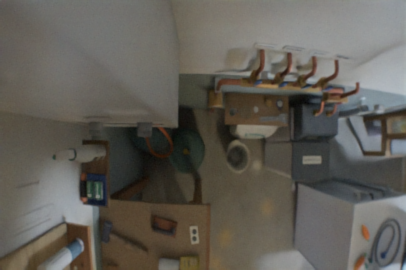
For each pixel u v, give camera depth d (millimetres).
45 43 87
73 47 96
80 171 825
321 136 1184
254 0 420
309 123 1146
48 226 586
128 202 990
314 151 1257
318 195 1447
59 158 590
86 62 118
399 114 1359
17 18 62
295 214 1851
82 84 165
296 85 821
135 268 978
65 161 713
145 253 954
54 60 109
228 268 1836
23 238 461
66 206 706
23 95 188
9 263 379
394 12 339
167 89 422
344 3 369
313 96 1230
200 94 1338
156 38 302
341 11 398
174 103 541
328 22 453
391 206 1009
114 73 154
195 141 1511
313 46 594
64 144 707
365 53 568
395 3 312
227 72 910
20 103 231
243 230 1849
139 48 218
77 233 671
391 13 346
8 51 86
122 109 304
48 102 235
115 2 145
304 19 462
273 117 1251
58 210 652
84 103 251
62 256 542
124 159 1397
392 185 1850
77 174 800
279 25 508
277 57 713
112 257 980
